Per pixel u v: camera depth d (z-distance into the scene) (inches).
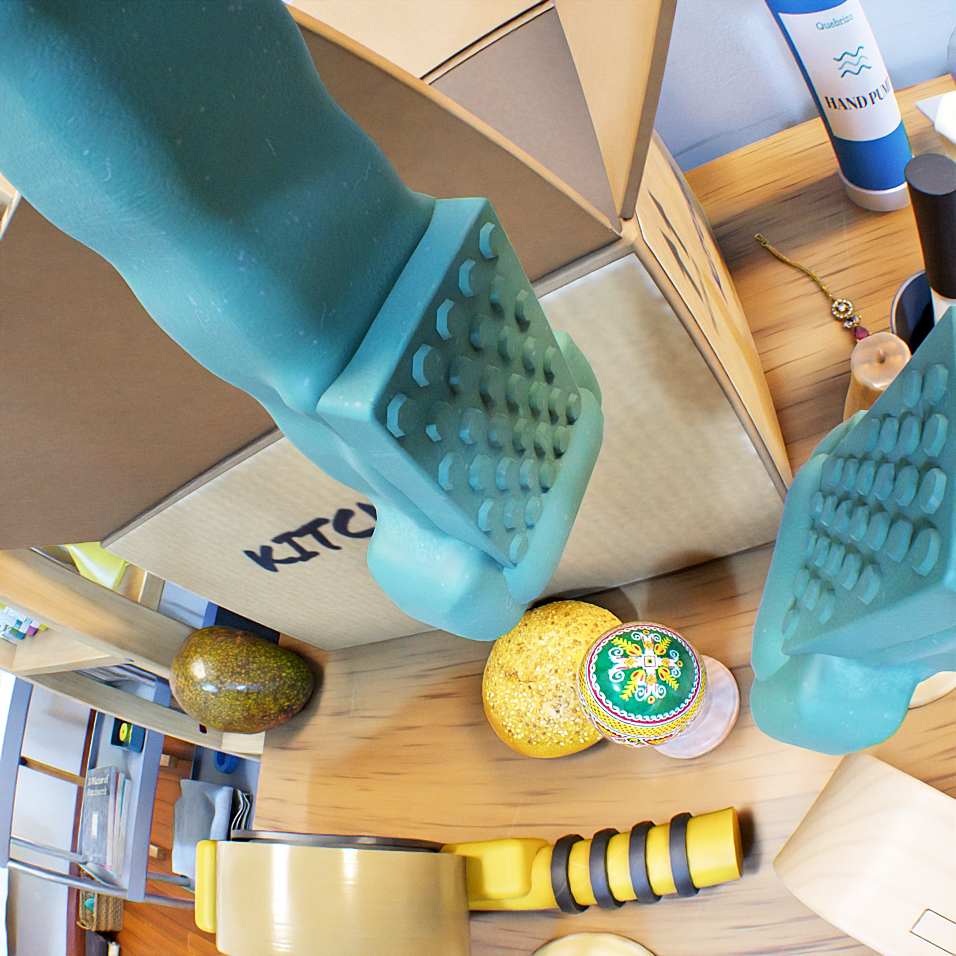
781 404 10.86
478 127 3.48
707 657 9.48
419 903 7.18
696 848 7.14
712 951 6.90
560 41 10.92
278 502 9.57
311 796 13.90
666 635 7.66
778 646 2.16
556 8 9.75
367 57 2.65
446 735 12.39
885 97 8.44
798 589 2.13
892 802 4.54
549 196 4.45
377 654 14.80
